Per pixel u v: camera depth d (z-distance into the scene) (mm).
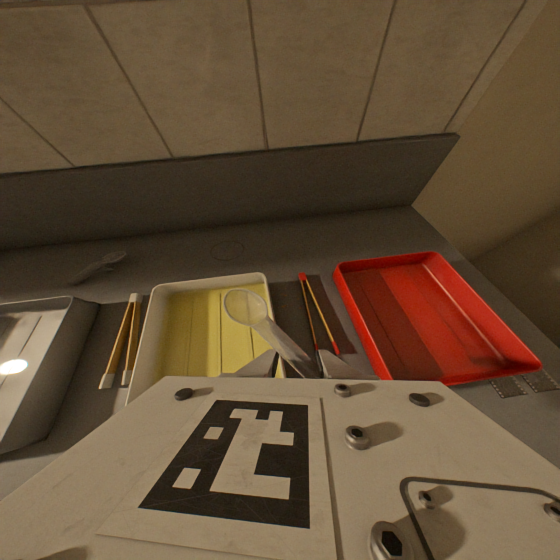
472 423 56
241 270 369
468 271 350
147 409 63
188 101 251
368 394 70
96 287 357
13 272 386
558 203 575
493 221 617
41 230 390
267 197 391
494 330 257
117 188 332
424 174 392
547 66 272
